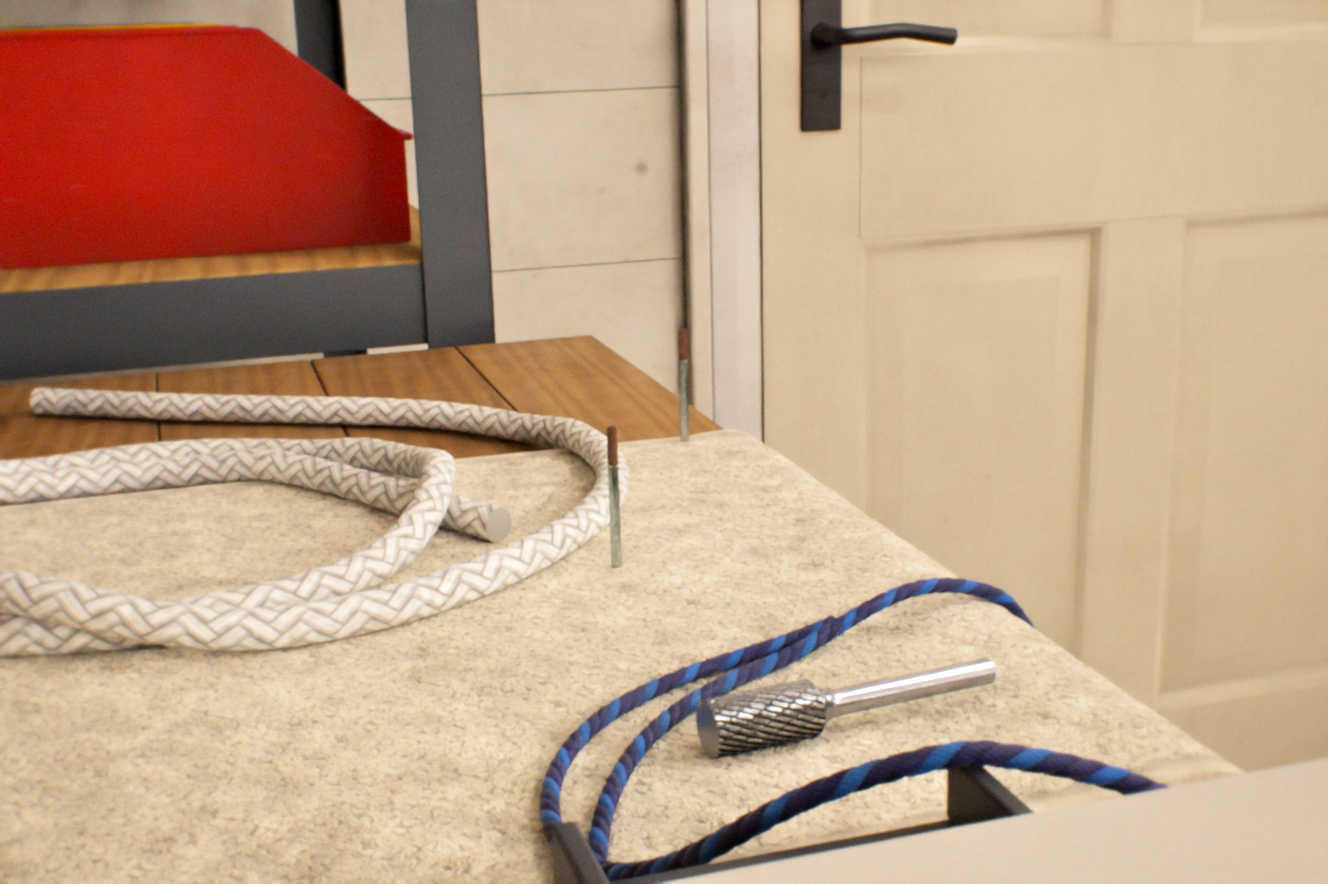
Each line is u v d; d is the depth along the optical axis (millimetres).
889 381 1682
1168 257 1738
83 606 390
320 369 734
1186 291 1769
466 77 764
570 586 441
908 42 1596
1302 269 1798
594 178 1524
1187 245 1755
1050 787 323
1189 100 1698
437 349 770
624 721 358
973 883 132
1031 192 1669
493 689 376
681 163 1546
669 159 1542
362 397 679
